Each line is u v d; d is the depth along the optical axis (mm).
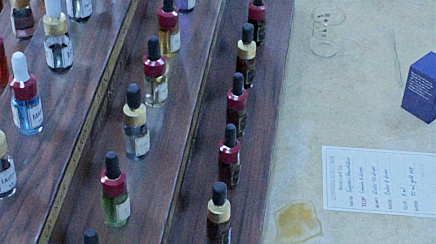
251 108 1049
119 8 958
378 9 1263
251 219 917
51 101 840
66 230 804
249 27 1019
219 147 912
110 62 902
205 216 918
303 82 1135
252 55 1042
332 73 1150
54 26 829
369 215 964
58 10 825
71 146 794
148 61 903
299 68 1157
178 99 952
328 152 1037
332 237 940
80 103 838
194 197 938
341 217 961
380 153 1038
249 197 940
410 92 1075
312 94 1117
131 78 977
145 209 831
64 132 807
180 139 905
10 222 724
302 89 1124
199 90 967
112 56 908
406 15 1253
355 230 948
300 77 1143
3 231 717
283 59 1122
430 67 1051
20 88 763
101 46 906
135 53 1012
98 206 833
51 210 742
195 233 901
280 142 1049
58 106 834
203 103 1017
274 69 1106
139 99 831
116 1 968
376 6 1269
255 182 957
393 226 953
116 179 775
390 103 1107
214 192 827
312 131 1065
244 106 980
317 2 1273
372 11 1259
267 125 1027
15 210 734
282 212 964
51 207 743
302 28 1224
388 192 990
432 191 993
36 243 711
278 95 1068
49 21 831
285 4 1215
